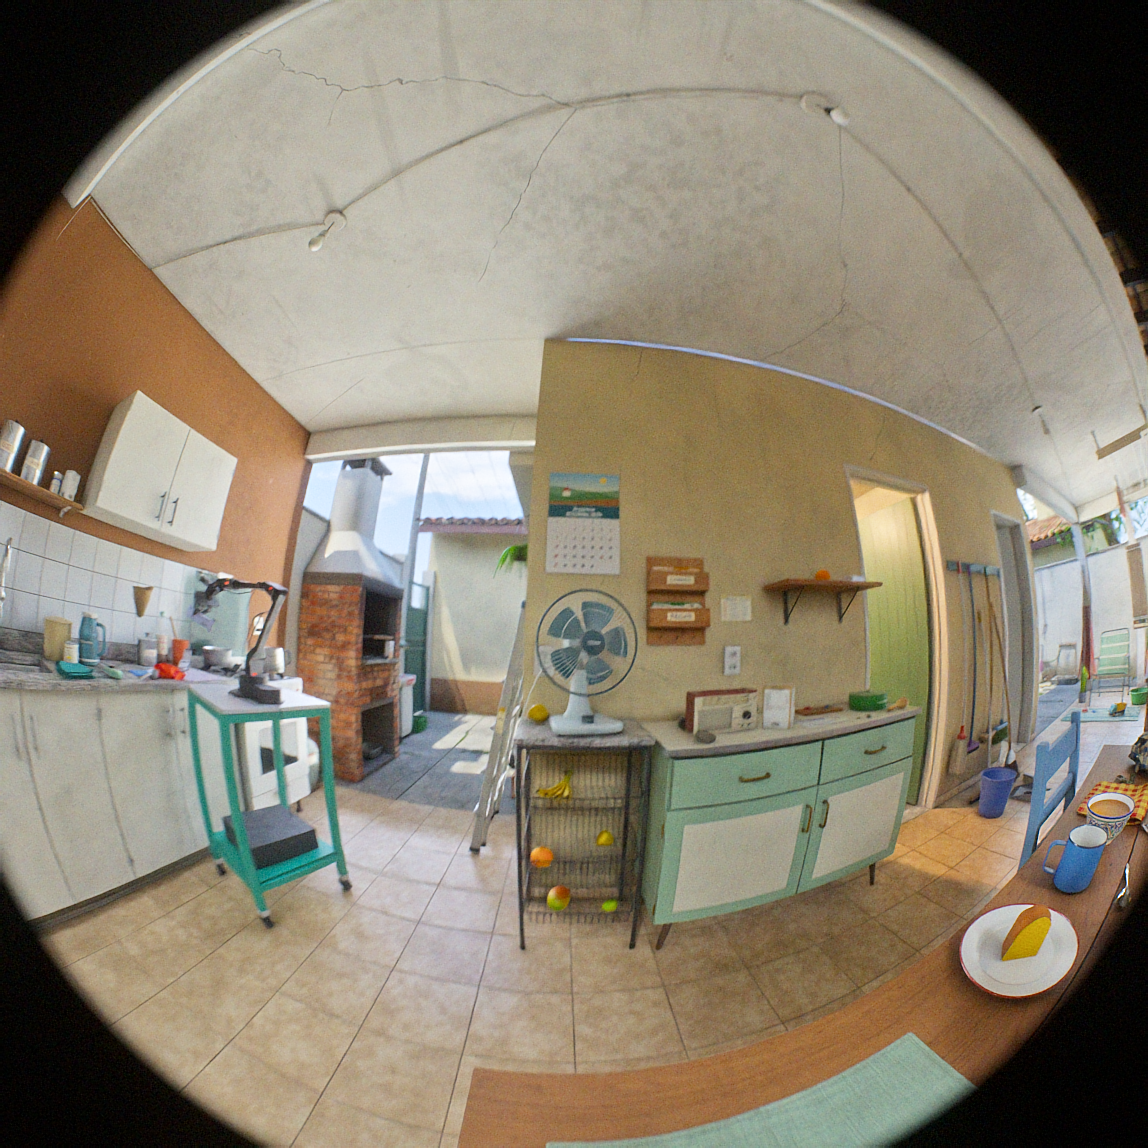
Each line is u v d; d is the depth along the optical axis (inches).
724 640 57.58
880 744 39.42
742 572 59.66
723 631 57.83
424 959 29.47
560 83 15.49
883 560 82.35
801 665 57.19
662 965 31.07
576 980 29.00
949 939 4.93
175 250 18.91
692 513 61.13
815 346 58.56
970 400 53.74
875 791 38.04
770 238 36.73
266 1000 11.46
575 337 66.62
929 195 14.73
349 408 85.18
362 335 59.74
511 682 70.40
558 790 45.40
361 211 31.27
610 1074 4.46
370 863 50.45
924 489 65.81
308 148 16.24
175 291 27.22
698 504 61.47
